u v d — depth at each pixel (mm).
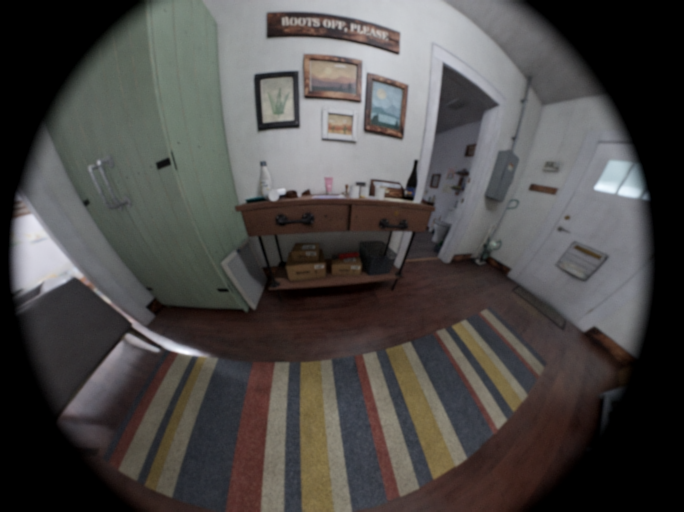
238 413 353
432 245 2078
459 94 816
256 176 762
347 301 1033
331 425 363
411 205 627
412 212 647
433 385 460
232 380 475
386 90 512
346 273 999
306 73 423
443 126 1676
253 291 953
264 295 1056
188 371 440
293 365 599
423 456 217
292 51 336
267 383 500
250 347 658
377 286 1185
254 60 331
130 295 485
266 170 682
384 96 536
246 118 533
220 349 607
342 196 581
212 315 810
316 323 853
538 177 656
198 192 456
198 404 329
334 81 473
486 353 518
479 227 1288
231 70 334
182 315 747
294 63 384
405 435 301
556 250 595
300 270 901
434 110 569
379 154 780
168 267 538
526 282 949
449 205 2236
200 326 708
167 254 493
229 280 720
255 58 324
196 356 526
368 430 340
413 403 409
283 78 428
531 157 658
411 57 363
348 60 390
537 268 814
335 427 356
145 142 206
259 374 532
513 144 620
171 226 423
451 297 1004
